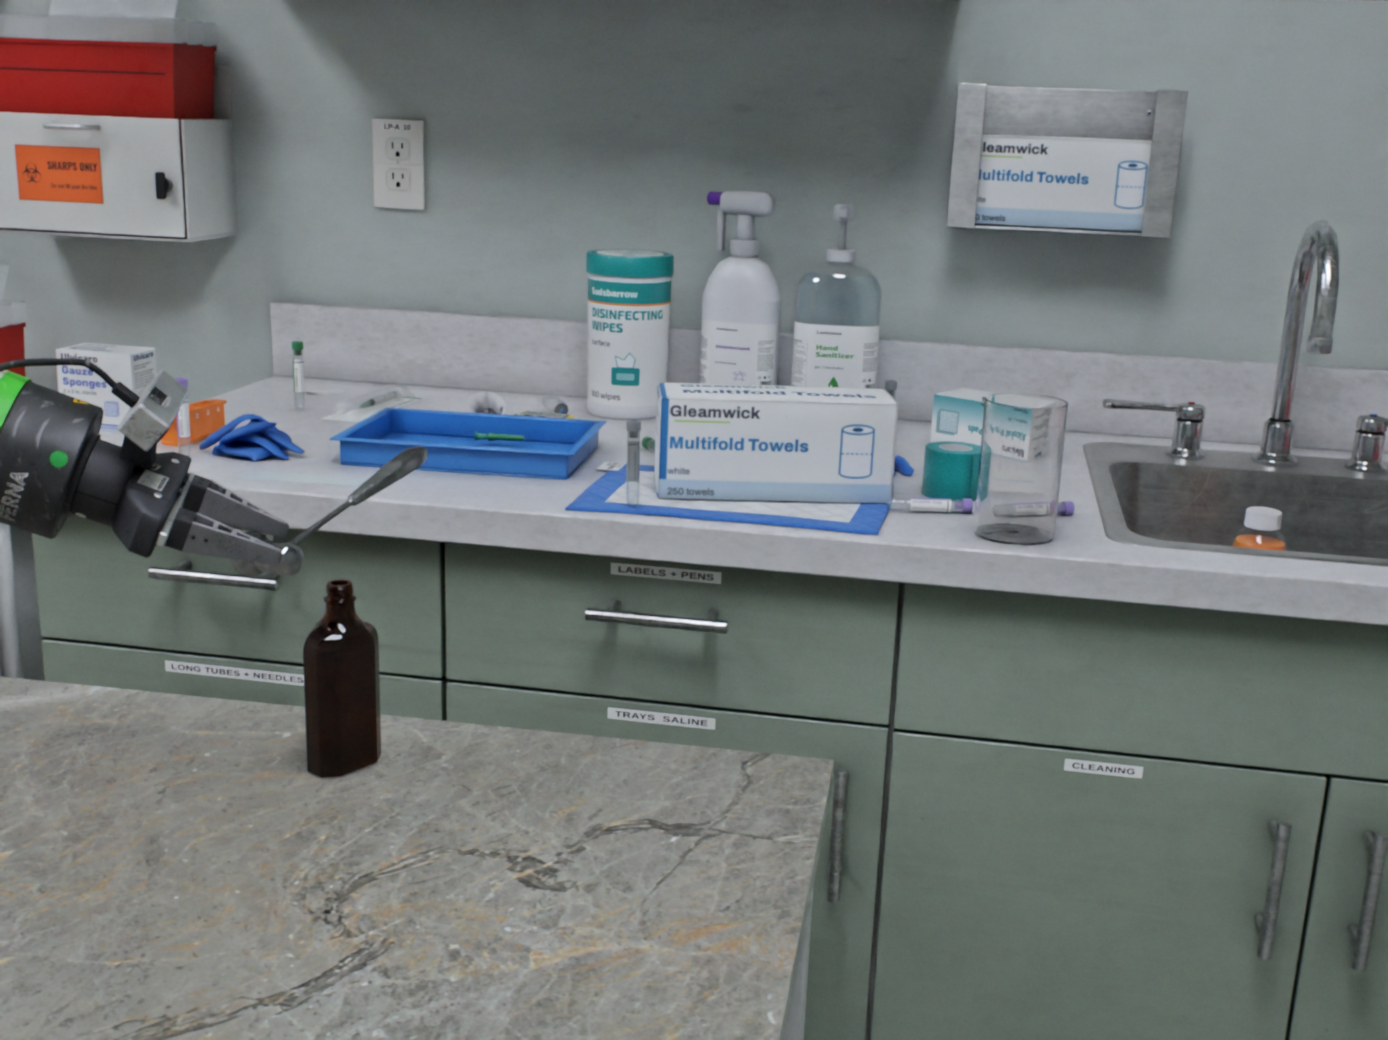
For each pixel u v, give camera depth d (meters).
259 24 2.001
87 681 1.618
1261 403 1.863
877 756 1.472
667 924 1.015
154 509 1.041
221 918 1.002
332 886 1.048
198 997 0.914
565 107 1.955
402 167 2.009
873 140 1.894
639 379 1.874
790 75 1.892
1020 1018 1.517
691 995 0.935
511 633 1.511
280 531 1.148
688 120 1.930
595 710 1.515
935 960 1.517
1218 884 1.441
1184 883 1.447
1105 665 1.406
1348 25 1.761
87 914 1.001
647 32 1.911
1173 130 1.727
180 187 1.937
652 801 1.194
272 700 1.582
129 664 1.603
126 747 1.257
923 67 1.860
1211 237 1.850
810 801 1.204
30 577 1.868
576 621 1.494
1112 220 1.776
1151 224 1.758
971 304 1.924
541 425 1.729
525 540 1.455
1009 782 1.454
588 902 1.039
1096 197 1.772
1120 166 1.758
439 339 2.040
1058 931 1.484
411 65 1.978
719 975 0.957
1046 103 1.842
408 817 1.153
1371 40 1.761
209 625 1.572
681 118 1.931
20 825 1.118
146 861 1.073
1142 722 1.414
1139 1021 1.493
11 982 0.922
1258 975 1.458
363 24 1.975
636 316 1.850
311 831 1.125
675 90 1.923
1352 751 1.384
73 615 1.600
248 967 0.947
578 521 1.439
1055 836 1.459
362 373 2.073
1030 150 1.773
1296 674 1.375
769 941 0.999
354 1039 0.879
